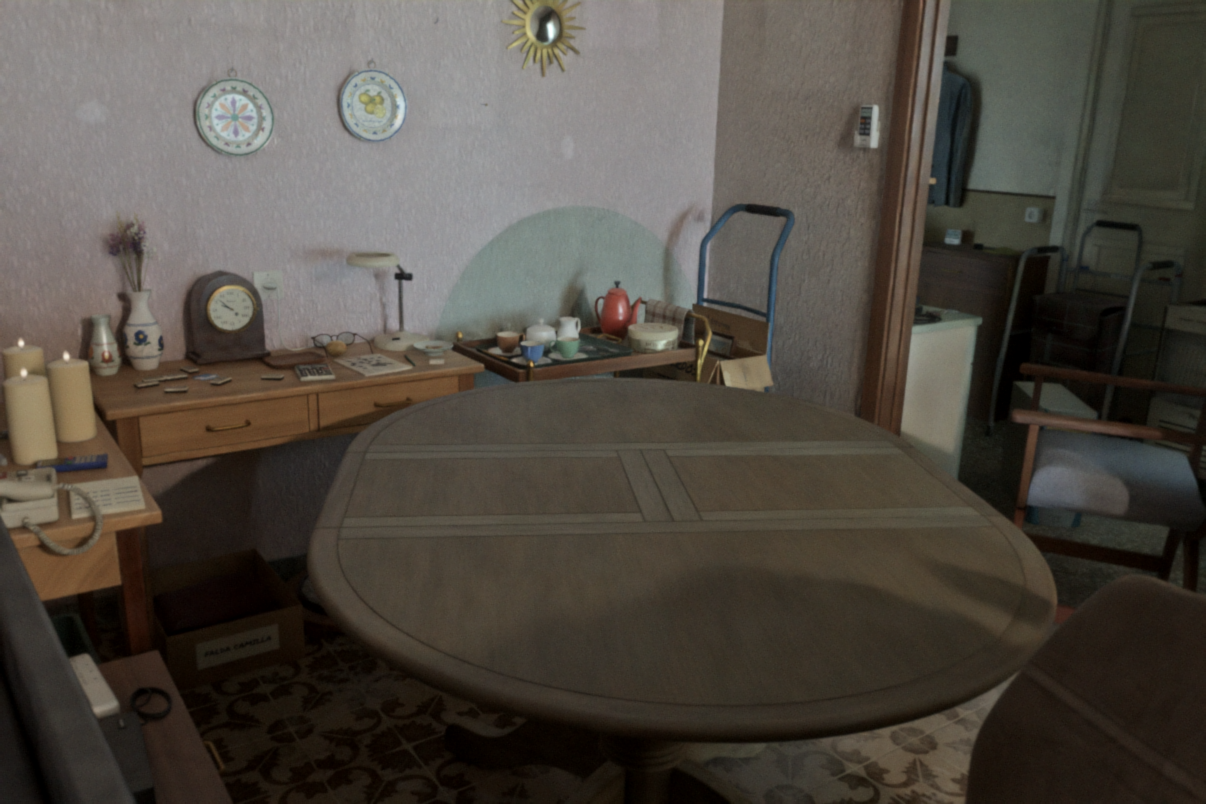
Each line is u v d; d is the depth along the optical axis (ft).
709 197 11.805
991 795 1.922
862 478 5.870
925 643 4.017
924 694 3.657
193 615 8.539
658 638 3.996
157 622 8.088
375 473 5.721
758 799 6.937
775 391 11.380
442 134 9.737
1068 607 8.964
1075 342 14.089
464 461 5.961
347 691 8.081
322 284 9.425
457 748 7.272
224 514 9.429
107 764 1.795
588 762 6.430
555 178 10.568
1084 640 1.847
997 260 15.326
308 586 9.267
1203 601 1.684
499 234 10.354
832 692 3.652
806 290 10.776
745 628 4.095
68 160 8.007
